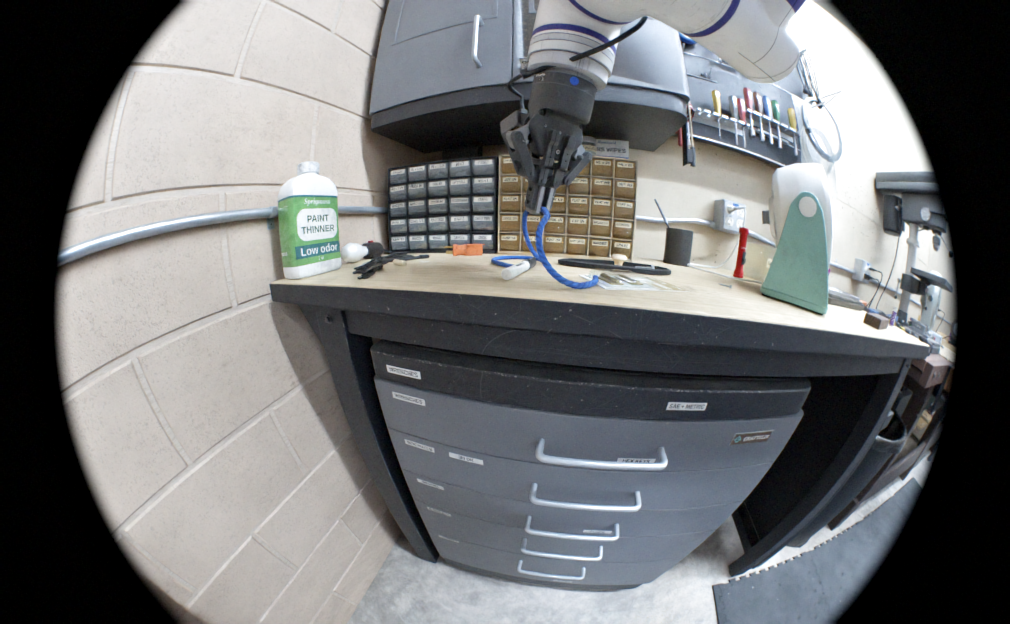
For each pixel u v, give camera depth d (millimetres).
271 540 266
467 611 496
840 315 213
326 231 369
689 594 428
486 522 437
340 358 369
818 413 392
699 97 476
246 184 262
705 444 269
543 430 316
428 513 482
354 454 586
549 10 146
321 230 358
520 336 289
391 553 678
